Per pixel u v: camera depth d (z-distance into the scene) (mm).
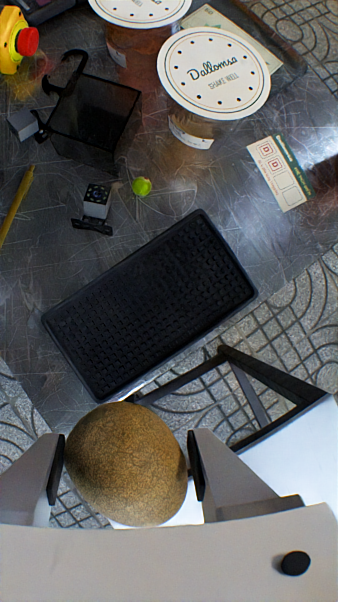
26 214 471
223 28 447
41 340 461
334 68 1301
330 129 429
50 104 475
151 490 117
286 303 1297
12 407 1397
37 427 1382
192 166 450
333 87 1300
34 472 120
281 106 439
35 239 468
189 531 71
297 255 429
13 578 61
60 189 467
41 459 129
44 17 467
